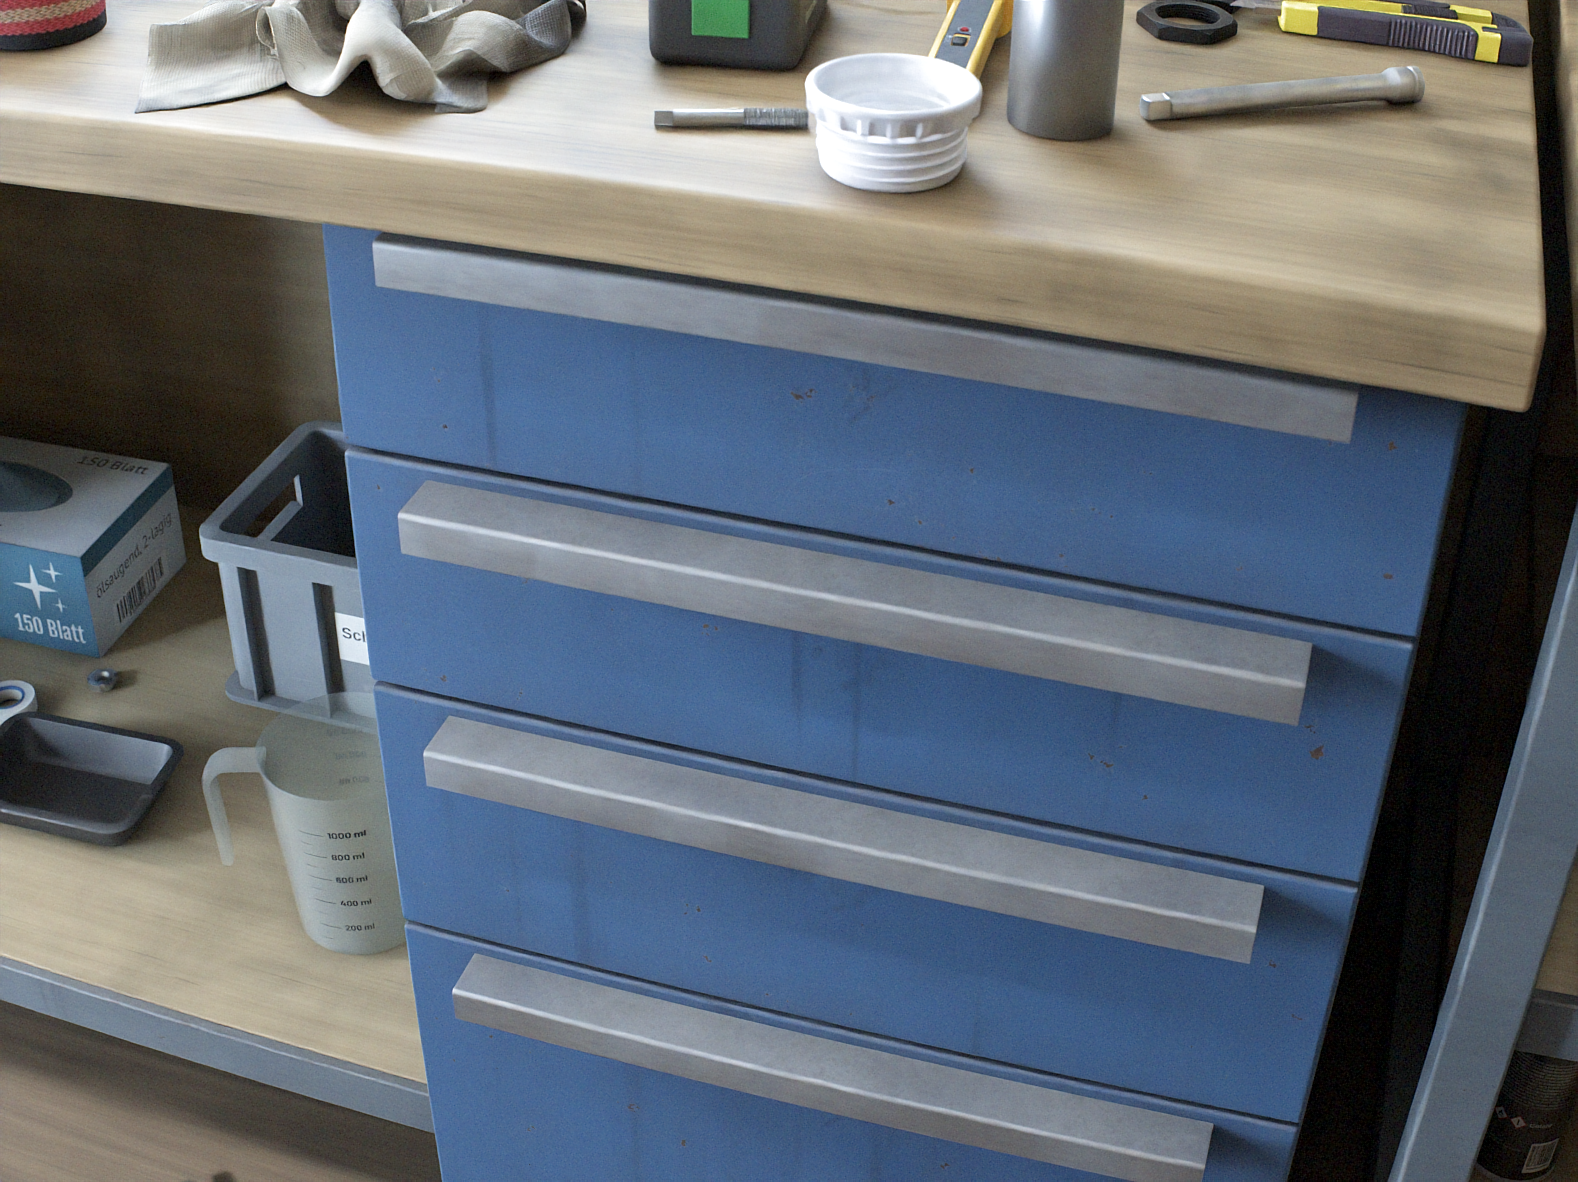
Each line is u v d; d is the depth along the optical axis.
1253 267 0.819
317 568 1.583
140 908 1.494
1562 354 1.527
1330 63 1.029
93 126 0.934
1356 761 0.978
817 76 0.877
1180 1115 1.137
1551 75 1.382
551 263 0.924
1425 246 0.843
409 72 0.927
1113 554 0.957
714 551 1.003
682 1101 1.251
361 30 0.927
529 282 0.930
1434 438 0.879
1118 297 0.833
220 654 1.762
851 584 0.982
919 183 0.867
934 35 1.039
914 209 0.855
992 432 0.942
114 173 0.944
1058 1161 1.135
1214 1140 1.140
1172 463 0.923
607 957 1.200
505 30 0.967
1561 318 1.439
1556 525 1.442
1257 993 1.073
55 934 1.466
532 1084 1.285
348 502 1.784
